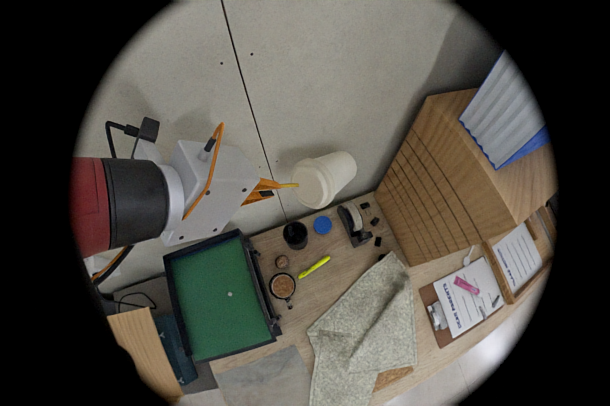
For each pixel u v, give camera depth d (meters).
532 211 0.302
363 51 0.301
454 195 0.430
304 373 0.603
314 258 0.750
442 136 0.406
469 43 0.333
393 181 0.662
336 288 0.711
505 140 0.296
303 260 0.747
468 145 0.353
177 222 0.202
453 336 0.632
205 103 0.284
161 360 0.520
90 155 0.248
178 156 0.200
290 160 0.496
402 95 0.429
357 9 0.234
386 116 0.478
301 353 0.629
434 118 0.408
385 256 0.719
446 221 0.481
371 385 0.568
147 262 0.669
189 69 0.229
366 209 0.821
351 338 0.635
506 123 0.282
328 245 0.768
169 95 0.246
